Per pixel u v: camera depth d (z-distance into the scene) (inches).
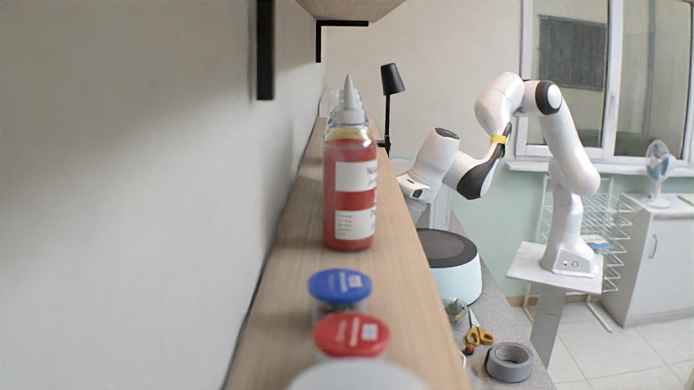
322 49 87.08
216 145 14.75
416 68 105.77
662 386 81.99
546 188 112.71
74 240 6.35
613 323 109.11
